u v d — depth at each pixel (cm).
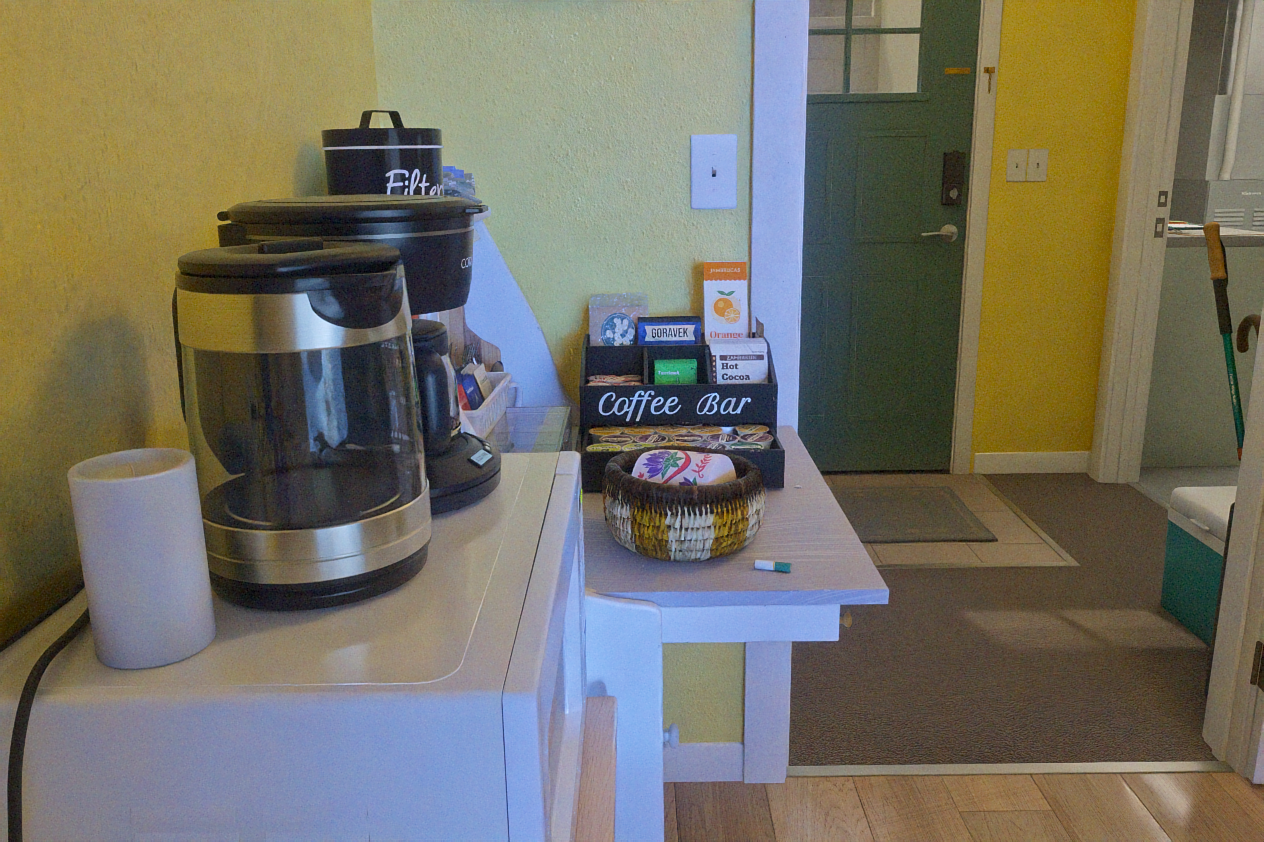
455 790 57.8
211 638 62.7
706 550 120.5
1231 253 384.0
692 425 161.2
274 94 124.4
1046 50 361.5
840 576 117.7
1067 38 360.4
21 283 72.5
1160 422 400.5
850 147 370.4
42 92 75.4
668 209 179.7
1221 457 404.0
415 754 57.3
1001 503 366.3
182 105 98.9
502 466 97.6
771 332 183.4
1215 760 211.6
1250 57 613.5
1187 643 261.3
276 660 60.6
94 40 82.8
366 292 63.1
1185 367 395.0
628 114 175.7
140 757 57.4
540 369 182.0
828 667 252.1
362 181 131.2
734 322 174.9
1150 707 231.9
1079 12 358.3
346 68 156.1
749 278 182.6
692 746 205.3
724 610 114.8
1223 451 403.4
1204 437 402.0
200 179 102.7
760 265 180.4
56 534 76.4
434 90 174.8
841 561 122.0
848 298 384.2
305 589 65.6
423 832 58.5
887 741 220.2
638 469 125.3
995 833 190.2
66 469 77.8
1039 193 373.8
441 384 80.4
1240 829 190.2
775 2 169.5
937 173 372.6
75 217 79.6
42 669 58.0
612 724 105.0
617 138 176.7
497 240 181.1
